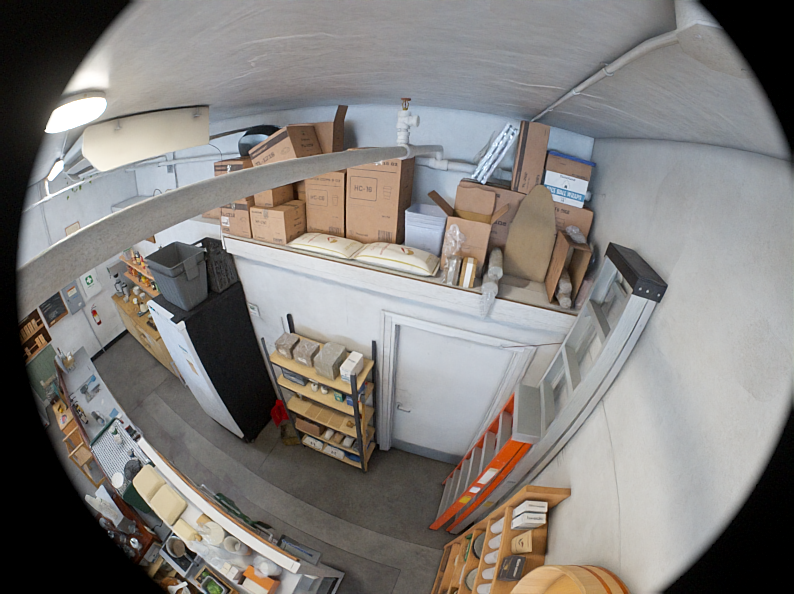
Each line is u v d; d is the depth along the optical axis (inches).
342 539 77.53
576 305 57.22
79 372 68.43
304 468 104.01
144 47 8.47
